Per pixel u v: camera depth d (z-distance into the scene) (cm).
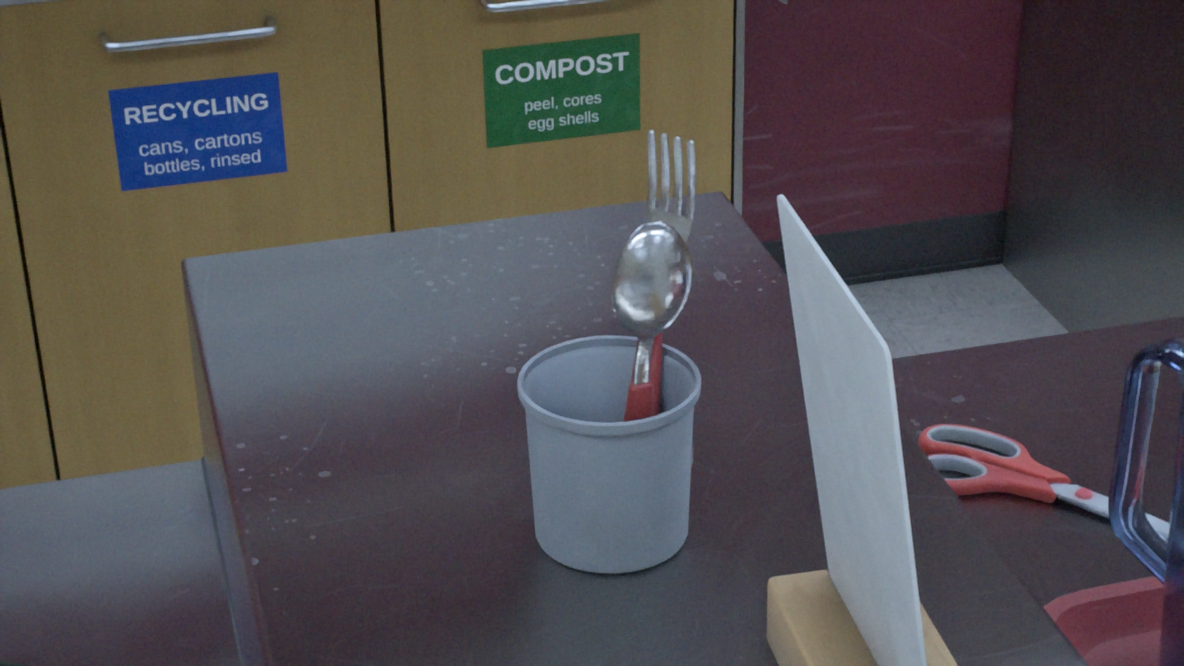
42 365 277.8
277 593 103.1
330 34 257.3
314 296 130.7
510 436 115.6
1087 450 141.4
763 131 348.5
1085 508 134.5
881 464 81.1
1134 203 320.6
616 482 101.1
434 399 119.3
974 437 141.7
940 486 110.4
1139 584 124.0
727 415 117.2
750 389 119.6
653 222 104.0
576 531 102.9
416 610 101.6
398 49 260.3
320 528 108.0
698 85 272.8
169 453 277.3
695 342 124.6
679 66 270.9
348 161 265.3
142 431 274.9
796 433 115.3
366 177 266.9
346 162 265.3
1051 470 137.3
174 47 253.2
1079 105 333.9
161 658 123.2
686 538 106.6
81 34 249.7
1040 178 351.1
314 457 114.1
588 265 133.8
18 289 261.9
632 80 270.1
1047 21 340.9
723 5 268.6
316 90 260.1
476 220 273.4
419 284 131.9
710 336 125.2
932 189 361.7
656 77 270.8
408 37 260.0
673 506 103.4
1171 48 303.7
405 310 128.9
